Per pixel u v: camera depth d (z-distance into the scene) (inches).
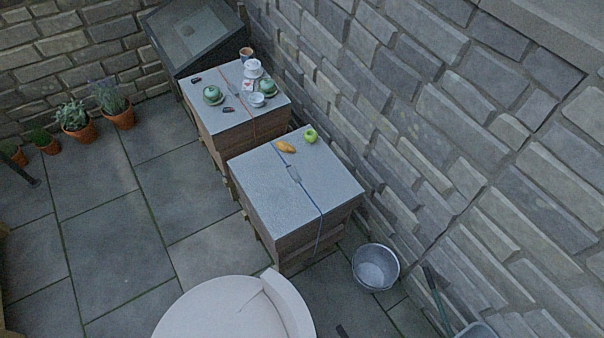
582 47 32.35
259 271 90.53
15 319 82.89
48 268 89.93
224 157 82.81
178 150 112.32
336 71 73.43
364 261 91.42
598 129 33.81
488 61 41.74
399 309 85.51
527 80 39.07
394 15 51.74
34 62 97.18
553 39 34.14
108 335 81.26
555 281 46.49
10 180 104.90
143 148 112.55
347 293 87.50
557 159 38.98
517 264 50.76
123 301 85.60
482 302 61.39
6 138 108.74
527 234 46.78
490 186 49.24
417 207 68.82
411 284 83.06
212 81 81.35
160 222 97.81
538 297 50.01
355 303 86.16
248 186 65.16
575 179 37.68
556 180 39.47
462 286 64.57
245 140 80.73
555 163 38.90
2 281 87.90
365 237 96.37
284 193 64.41
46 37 94.24
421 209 68.47
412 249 77.93
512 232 48.91
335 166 68.06
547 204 41.77
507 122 42.78
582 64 32.96
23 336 79.80
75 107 106.48
